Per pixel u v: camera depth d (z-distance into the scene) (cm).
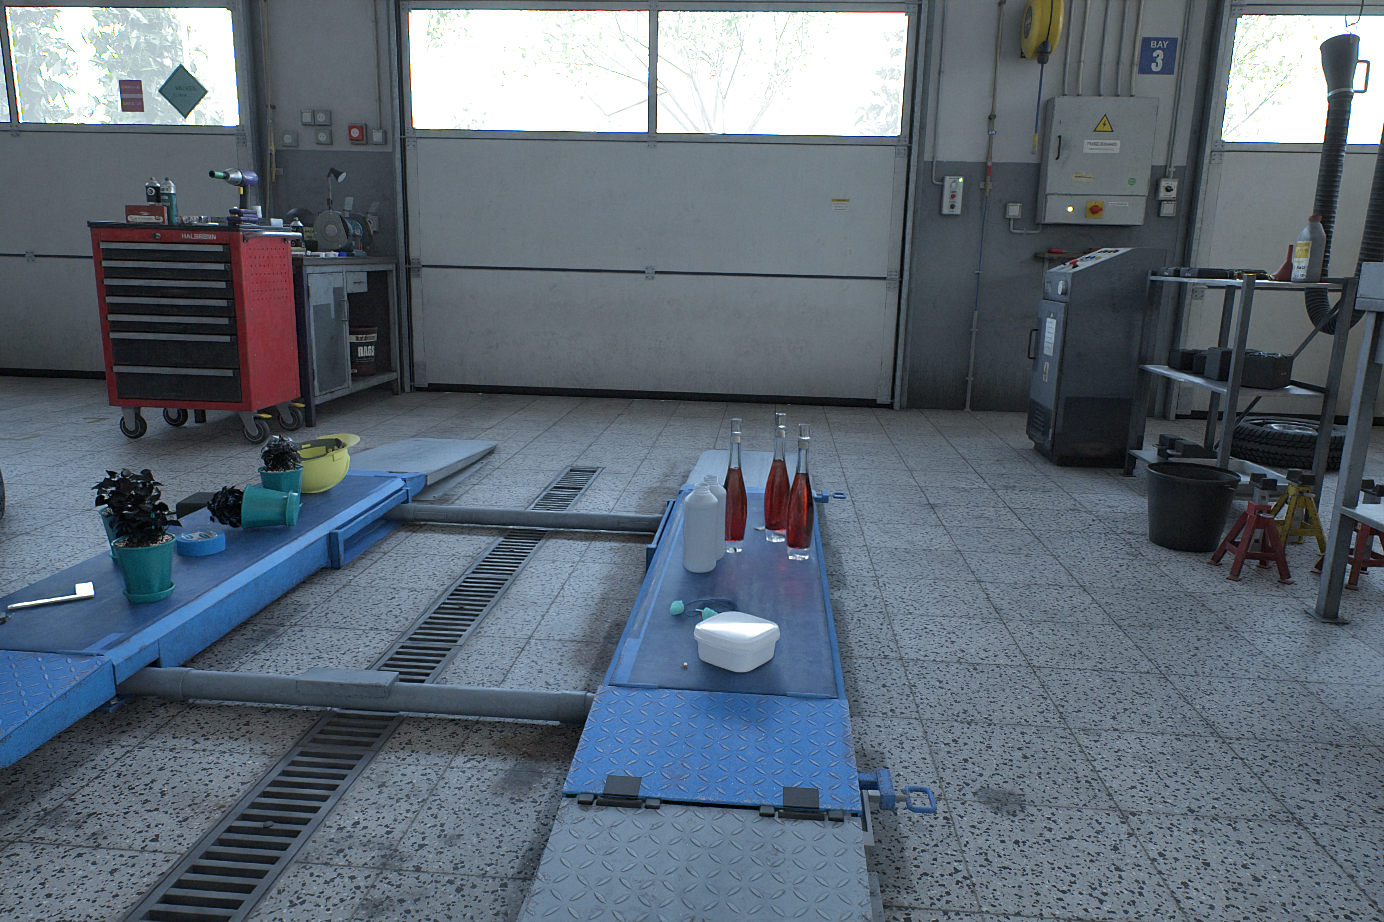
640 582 276.1
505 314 608.4
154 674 196.6
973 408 603.3
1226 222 562.5
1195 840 159.1
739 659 185.3
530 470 411.5
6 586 260.5
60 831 153.9
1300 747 190.8
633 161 582.1
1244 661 231.5
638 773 154.3
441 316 611.9
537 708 189.9
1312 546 328.3
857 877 133.9
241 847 153.6
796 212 580.8
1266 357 342.2
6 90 603.9
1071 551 315.9
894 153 569.1
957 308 591.1
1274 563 308.5
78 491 359.4
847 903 129.3
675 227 588.4
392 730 188.6
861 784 155.0
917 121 560.4
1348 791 175.2
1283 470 449.6
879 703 205.1
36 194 616.2
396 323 599.4
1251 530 290.7
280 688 193.9
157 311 435.4
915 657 229.1
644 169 582.6
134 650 194.7
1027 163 570.0
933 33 559.0
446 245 602.0
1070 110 546.6
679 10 562.2
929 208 579.9
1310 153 551.4
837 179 574.9
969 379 594.9
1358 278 356.0
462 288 607.0
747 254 588.4
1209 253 566.8
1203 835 160.6
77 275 625.5
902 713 200.8
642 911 127.4
